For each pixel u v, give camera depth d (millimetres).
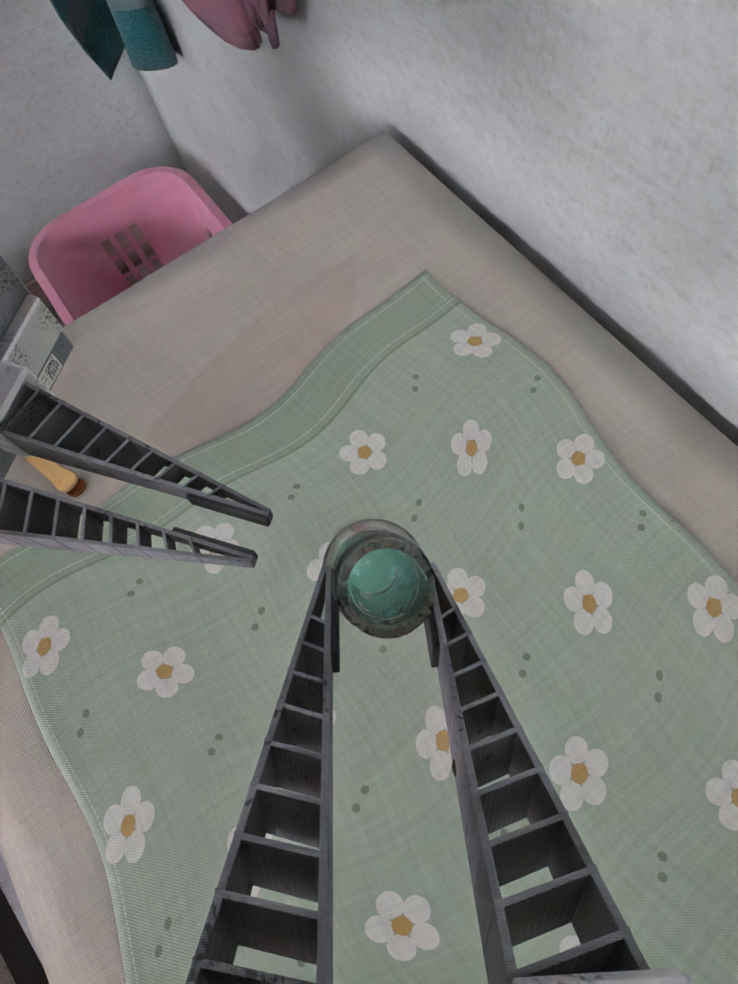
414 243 490
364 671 370
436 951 316
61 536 225
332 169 534
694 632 359
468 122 459
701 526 382
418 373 444
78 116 1271
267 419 442
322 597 181
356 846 337
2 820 367
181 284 501
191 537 225
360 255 492
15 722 384
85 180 1373
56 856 353
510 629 370
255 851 117
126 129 1344
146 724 373
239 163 1052
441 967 313
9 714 387
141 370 473
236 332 477
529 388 429
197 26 828
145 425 455
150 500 428
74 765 368
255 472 428
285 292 486
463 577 385
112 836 352
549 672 359
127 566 413
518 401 426
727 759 333
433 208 502
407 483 413
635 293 416
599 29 323
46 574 416
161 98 1256
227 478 429
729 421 414
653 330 423
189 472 234
